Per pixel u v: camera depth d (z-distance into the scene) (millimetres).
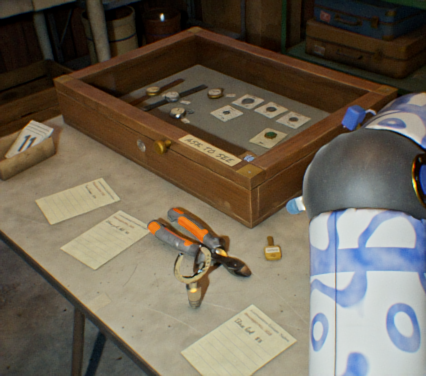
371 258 396
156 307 851
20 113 2592
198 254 906
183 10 3730
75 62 3182
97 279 905
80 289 889
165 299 862
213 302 853
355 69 2934
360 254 398
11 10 2262
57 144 1246
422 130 461
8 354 1758
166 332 812
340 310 393
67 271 923
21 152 1148
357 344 381
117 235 986
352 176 413
